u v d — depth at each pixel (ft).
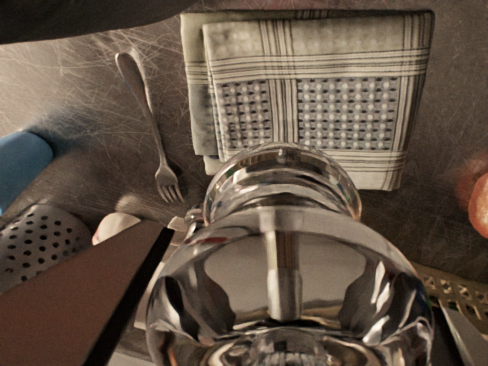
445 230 1.324
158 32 1.044
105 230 1.430
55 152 1.400
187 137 1.255
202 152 1.205
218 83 1.033
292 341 0.185
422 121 1.081
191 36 0.982
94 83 1.183
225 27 0.949
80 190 1.510
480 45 0.929
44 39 0.539
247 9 0.967
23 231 1.452
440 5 0.889
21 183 1.237
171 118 1.218
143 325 1.615
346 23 0.899
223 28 0.950
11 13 0.426
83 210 1.586
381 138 1.056
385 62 0.931
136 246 0.192
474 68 0.966
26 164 1.255
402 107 0.994
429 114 1.064
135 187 1.447
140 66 1.119
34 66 1.180
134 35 1.062
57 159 1.422
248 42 0.968
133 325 1.736
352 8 0.924
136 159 1.355
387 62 0.930
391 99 0.988
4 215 1.701
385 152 1.080
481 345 0.208
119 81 1.164
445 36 0.929
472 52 0.942
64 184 1.503
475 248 1.354
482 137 1.081
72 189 1.514
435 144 1.120
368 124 1.038
